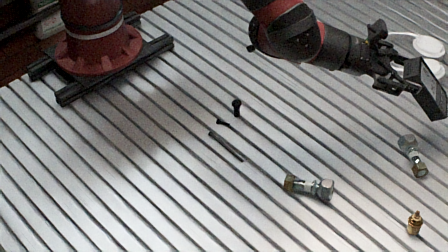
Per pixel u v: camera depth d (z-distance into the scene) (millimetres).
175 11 1834
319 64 1347
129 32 1680
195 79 1662
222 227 1401
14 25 2814
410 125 1573
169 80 1669
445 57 1724
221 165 1498
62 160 1513
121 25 1610
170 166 1497
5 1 3027
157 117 1586
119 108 1606
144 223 1423
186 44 1744
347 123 1574
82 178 1479
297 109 1605
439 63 1659
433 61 1663
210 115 1588
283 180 1473
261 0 1127
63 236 1391
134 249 1370
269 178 1492
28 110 1609
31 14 2928
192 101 1616
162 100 1619
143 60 1693
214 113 1594
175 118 1585
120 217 1416
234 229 1399
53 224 1408
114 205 1435
